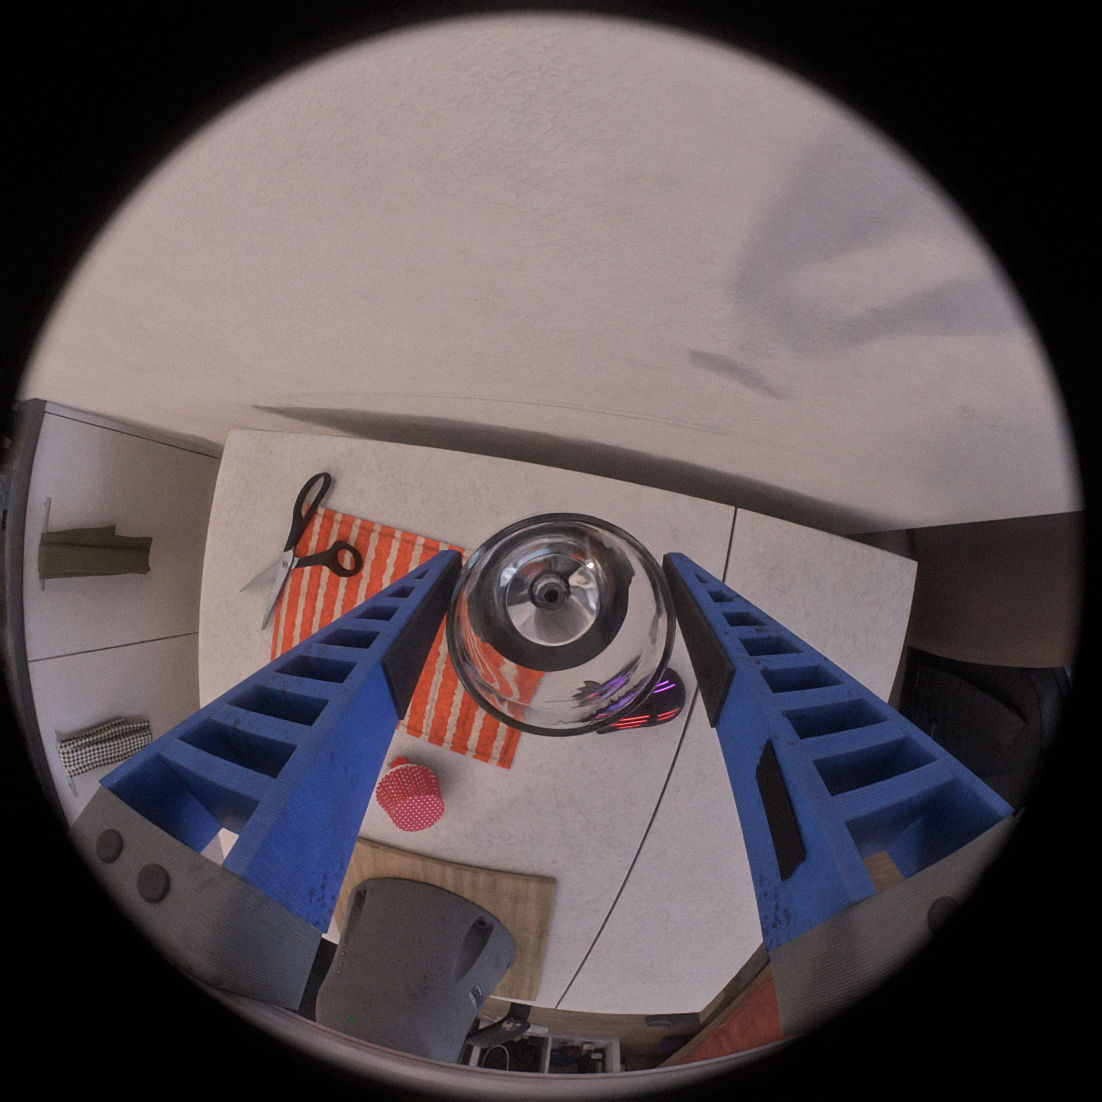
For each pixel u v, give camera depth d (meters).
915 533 0.456
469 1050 1.045
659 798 0.364
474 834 0.377
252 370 0.293
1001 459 0.127
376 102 0.055
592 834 0.364
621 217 0.101
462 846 0.378
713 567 0.355
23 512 0.357
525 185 0.093
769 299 0.119
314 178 0.084
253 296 0.165
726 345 0.163
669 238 0.105
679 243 0.106
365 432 0.518
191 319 0.181
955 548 0.357
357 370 0.285
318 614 0.393
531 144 0.074
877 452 0.206
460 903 0.353
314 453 0.398
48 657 0.447
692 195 0.082
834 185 0.056
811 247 0.083
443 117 0.064
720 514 0.355
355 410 0.409
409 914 0.320
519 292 0.160
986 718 0.285
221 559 0.414
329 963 0.490
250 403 0.414
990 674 0.305
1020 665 0.212
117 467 0.640
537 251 0.128
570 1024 1.082
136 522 0.742
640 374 0.220
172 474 0.847
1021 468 0.119
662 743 0.358
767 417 0.224
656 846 0.356
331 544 0.391
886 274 0.076
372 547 0.386
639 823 0.359
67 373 0.241
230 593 0.411
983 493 0.175
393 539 0.384
